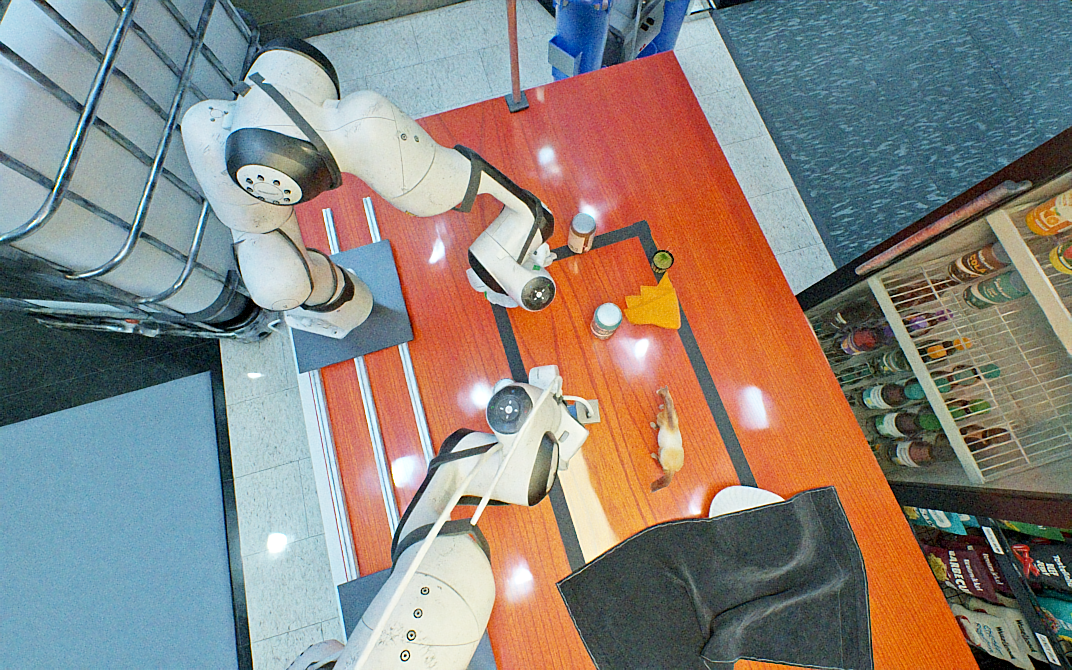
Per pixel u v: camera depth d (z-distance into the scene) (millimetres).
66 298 1415
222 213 659
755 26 2357
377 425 1077
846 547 1002
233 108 562
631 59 1705
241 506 1782
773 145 2169
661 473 1053
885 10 2370
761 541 989
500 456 615
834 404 1087
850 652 950
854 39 2324
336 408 1105
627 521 1027
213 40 1544
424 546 368
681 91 1330
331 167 543
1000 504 904
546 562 1008
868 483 1040
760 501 1016
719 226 1215
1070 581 1136
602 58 1560
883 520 1019
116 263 1244
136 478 1810
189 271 1465
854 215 2066
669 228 1216
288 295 776
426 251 1210
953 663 945
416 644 370
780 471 1050
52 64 1063
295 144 509
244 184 522
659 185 1250
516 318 1157
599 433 1079
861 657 947
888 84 2249
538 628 974
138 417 1869
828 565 987
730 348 1127
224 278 1636
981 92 2227
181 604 1688
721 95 2248
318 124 535
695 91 2257
